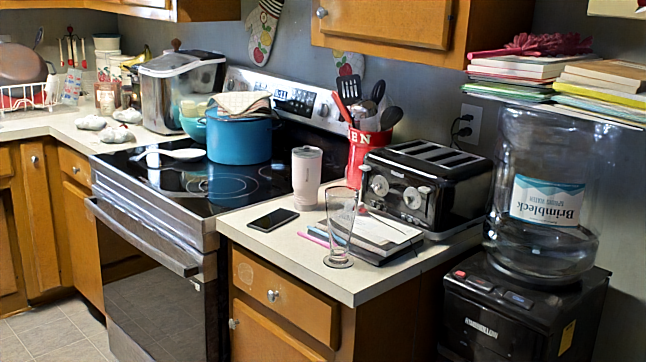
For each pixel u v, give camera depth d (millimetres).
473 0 1335
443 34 1377
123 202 2039
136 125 2570
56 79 2689
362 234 1499
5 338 2603
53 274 2743
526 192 1297
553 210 1281
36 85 2693
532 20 1542
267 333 1626
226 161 2093
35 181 2570
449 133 1812
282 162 2148
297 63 2255
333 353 1459
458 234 1617
